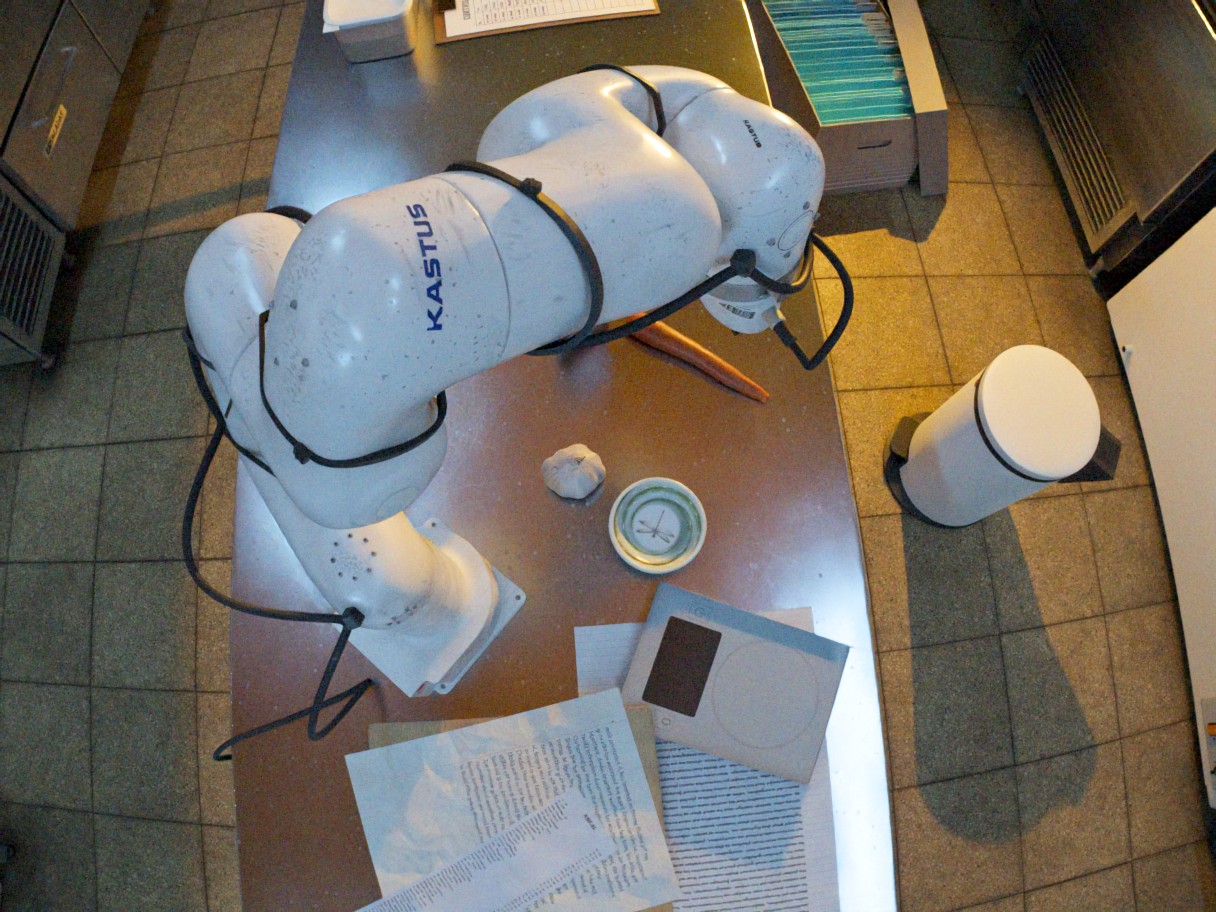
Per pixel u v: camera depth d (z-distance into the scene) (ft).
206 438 5.571
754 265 1.291
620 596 2.443
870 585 5.239
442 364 0.851
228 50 6.912
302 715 2.289
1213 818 4.590
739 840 2.195
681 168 1.052
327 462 0.924
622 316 1.094
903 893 4.541
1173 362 4.964
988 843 4.630
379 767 2.246
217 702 4.937
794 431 2.621
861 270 6.045
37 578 5.182
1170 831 4.577
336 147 3.015
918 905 4.507
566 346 1.030
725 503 2.541
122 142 6.553
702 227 1.056
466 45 3.198
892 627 5.142
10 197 4.821
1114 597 5.180
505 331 0.894
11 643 5.005
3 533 5.291
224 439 5.566
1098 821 4.638
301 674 2.350
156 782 4.730
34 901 4.375
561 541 2.499
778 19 5.816
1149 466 5.515
